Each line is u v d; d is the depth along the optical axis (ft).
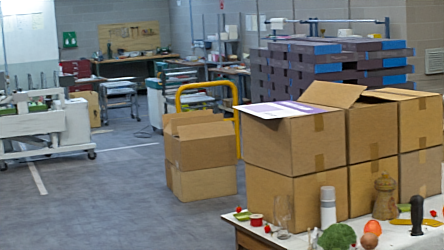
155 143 30.705
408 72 14.106
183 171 20.707
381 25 25.361
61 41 47.915
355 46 13.507
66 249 17.033
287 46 14.378
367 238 8.346
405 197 10.253
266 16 34.854
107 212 20.199
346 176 9.562
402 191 10.197
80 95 37.300
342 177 9.524
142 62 50.728
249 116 9.824
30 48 35.918
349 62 13.824
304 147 9.099
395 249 8.460
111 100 47.535
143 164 26.516
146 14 50.274
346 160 9.627
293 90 14.381
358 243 8.726
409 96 10.316
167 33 51.198
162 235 17.846
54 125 26.777
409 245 8.580
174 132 21.618
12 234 18.404
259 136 9.662
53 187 23.548
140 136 32.608
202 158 20.868
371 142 9.730
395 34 24.598
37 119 26.483
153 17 50.539
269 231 9.339
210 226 18.409
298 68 13.977
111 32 49.311
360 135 9.596
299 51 13.824
